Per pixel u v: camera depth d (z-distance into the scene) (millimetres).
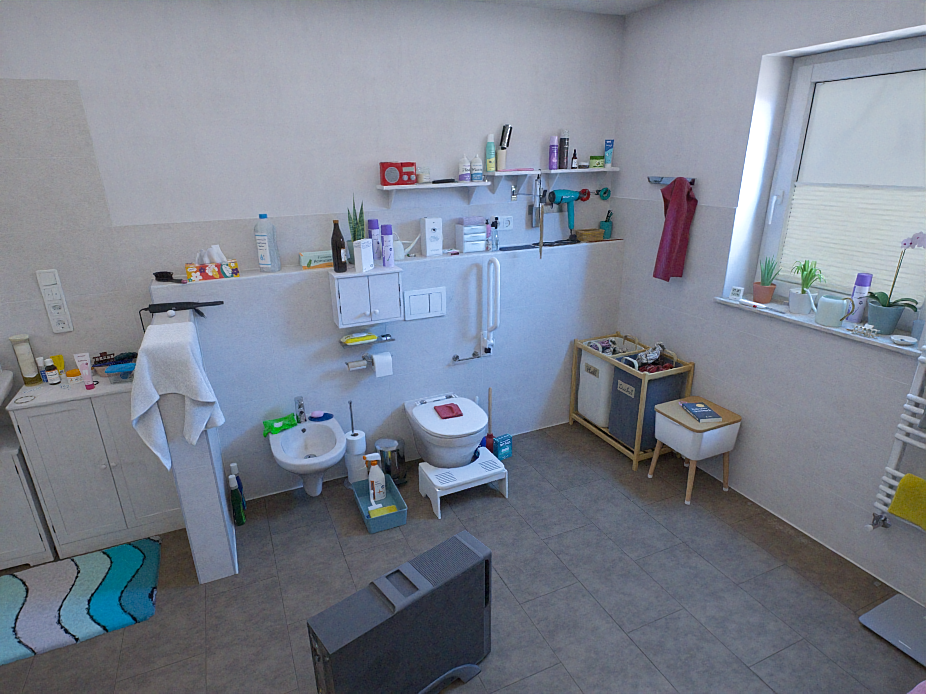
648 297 3327
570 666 1958
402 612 1624
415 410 2962
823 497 2496
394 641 1635
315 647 1589
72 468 2440
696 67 2764
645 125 3141
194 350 2058
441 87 2866
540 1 2823
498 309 3043
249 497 2954
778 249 2719
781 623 2117
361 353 2953
